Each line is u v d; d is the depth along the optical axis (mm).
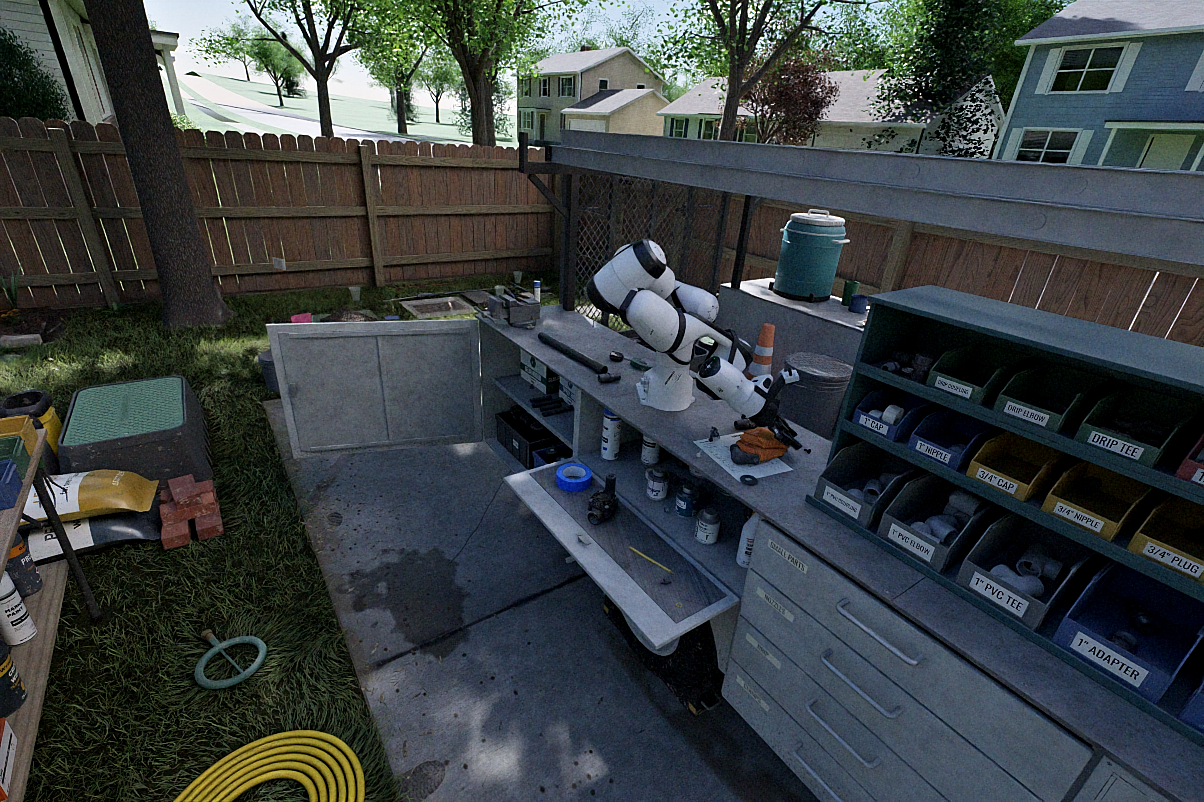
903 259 3952
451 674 2006
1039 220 1074
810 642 1297
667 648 1928
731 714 1938
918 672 1089
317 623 2169
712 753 1813
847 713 1251
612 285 1386
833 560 1194
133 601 2200
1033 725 939
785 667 1379
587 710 1916
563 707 1920
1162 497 1079
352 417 2555
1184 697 947
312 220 5866
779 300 3122
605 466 2009
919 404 1395
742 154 1629
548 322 2511
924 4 26081
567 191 2469
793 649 1345
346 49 27527
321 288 6177
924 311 1118
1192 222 920
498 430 2762
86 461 2643
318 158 5655
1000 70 41384
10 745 1424
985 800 1034
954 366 1229
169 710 1835
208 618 2152
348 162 5814
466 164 6485
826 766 1336
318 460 3167
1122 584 1142
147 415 2898
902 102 26838
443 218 6610
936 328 1342
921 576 1168
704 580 1519
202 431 3175
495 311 2340
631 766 1759
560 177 7153
